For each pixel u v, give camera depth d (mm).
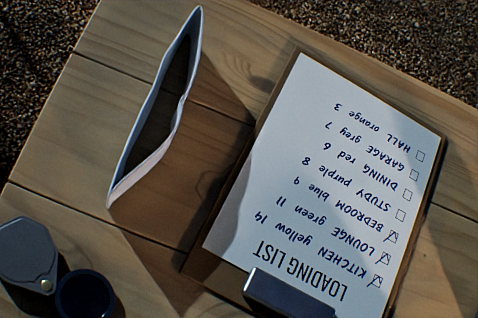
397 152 723
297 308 606
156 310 581
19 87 1425
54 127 620
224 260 616
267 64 723
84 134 627
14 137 1382
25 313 544
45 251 557
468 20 1967
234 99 693
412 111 761
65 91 638
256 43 730
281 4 1745
